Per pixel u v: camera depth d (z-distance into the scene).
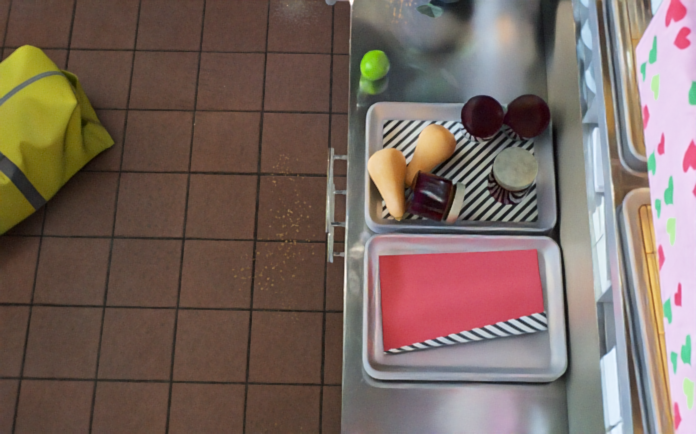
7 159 2.335
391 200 1.560
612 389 1.270
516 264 1.549
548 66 1.697
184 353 2.450
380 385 1.509
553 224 1.559
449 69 1.716
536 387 1.508
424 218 1.585
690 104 0.967
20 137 2.332
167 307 2.498
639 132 1.298
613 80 1.328
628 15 1.345
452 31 1.744
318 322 2.481
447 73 1.713
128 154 2.653
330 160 1.793
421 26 1.748
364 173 1.641
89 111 2.625
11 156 2.338
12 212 2.451
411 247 1.558
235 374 2.431
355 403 1.498
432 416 1.491
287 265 2.538
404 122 1.650
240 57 2.766
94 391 2.418
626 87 1.297
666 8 1.032
